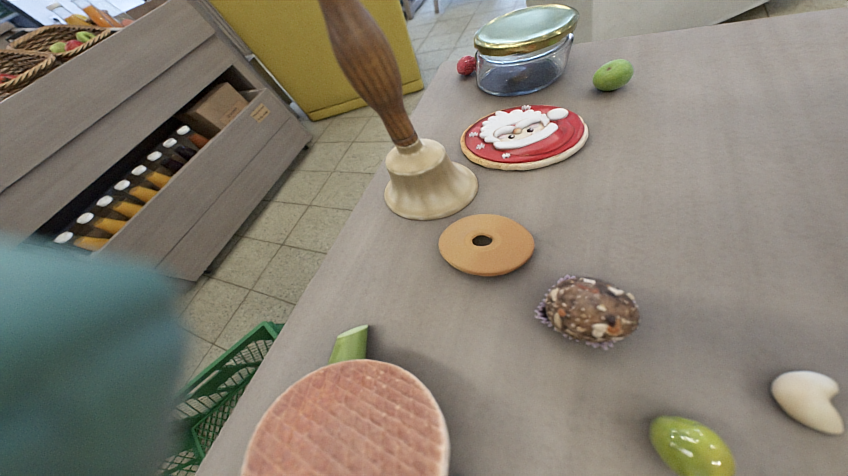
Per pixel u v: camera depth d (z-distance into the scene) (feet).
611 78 0.704
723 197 0.522
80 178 2.901
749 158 0.548
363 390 0.412
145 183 3.663
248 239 4.469
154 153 3.422
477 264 0.550
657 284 0.475
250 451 0.330
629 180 0.597
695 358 0.409
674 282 0.469
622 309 0.372
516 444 0.414
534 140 0.674
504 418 0.435
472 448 0.426
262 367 0.605
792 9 3.804
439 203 0.662
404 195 0.667
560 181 0.647
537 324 0.495
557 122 0.700
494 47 0.742
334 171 4.813
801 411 0.333
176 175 3.426
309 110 5.705
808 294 0.411
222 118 4.056
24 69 2.980
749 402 0.369
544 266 0.548
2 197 2.499
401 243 0.681
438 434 0.351
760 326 0.407
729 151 0.568
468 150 0.759
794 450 0.337
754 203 0.501
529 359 0.469
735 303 0.430
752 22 0.749
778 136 0.556
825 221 0.455
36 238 3.380
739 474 0.339
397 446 0.336
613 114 0.712
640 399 0.401
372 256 0.685
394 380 0.430
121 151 3.136
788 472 0.329
